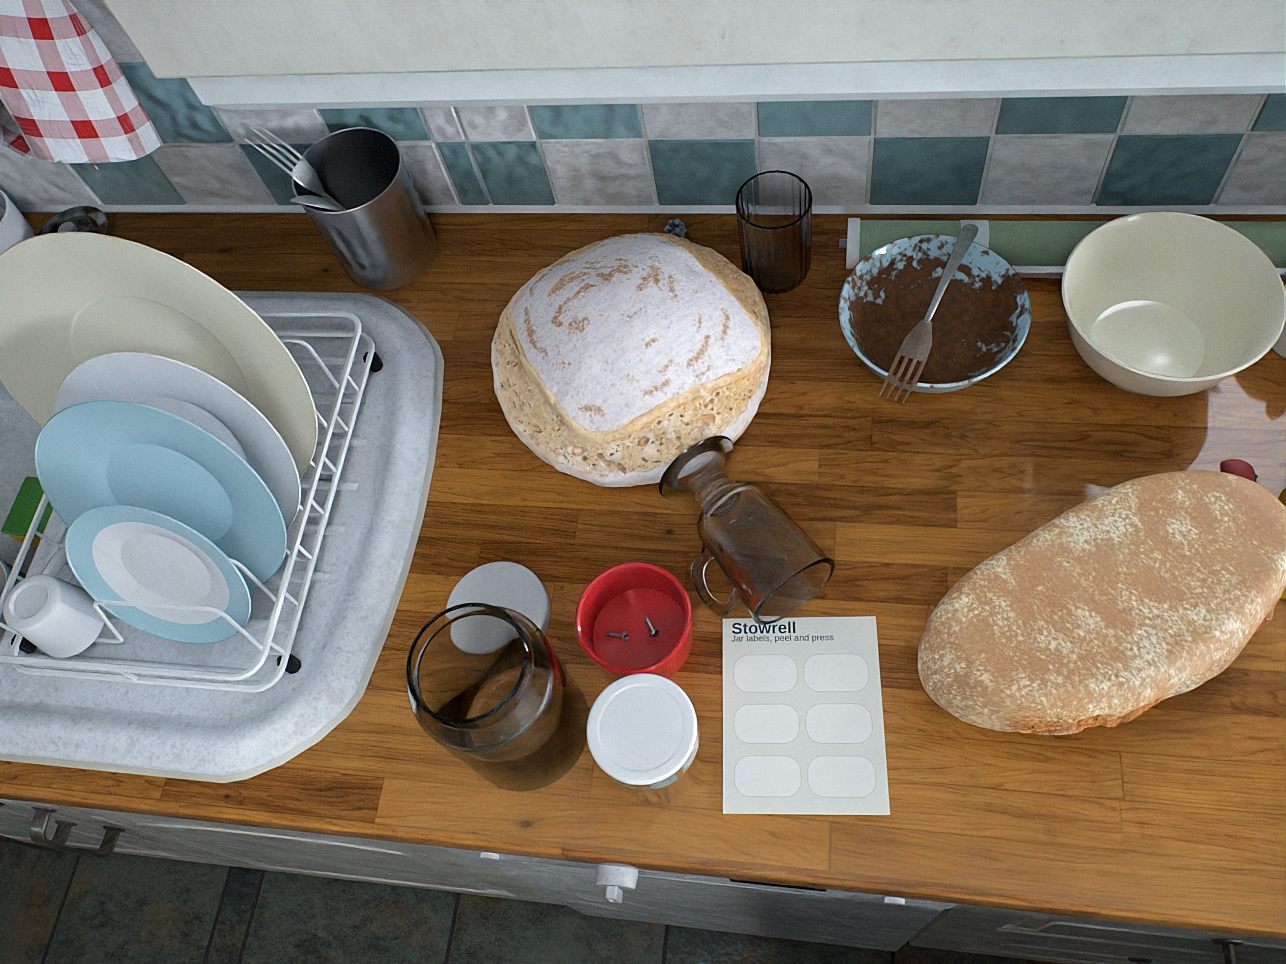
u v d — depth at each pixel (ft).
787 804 2.528
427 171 3.421
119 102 2.979
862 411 3.003
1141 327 2.944
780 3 1.504
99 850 3.962
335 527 3.006
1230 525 2.400
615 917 4.857
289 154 3.165
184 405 2.670
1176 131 2.923
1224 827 2.386
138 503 2.749
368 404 3.200
